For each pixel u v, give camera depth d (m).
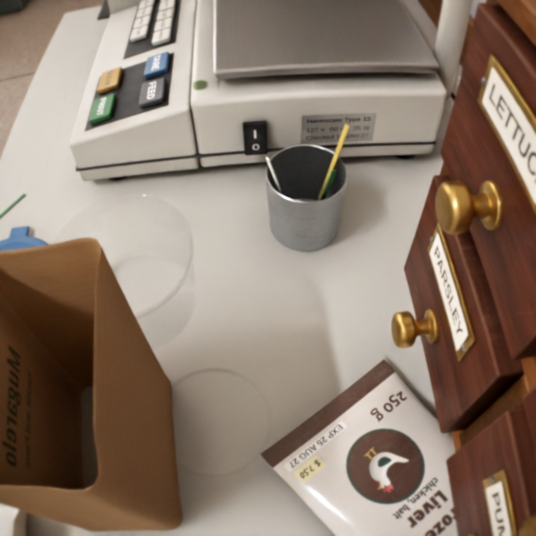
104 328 0.230
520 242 0.180
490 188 0.197
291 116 0.459
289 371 0.399
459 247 0.246
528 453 0.185
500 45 0.172
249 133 0.462
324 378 0.395
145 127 0.453
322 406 0.382
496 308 0.225
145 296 0.440
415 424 0.346
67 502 0.208
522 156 0.168
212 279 0.448
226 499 0.342
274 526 0.330
